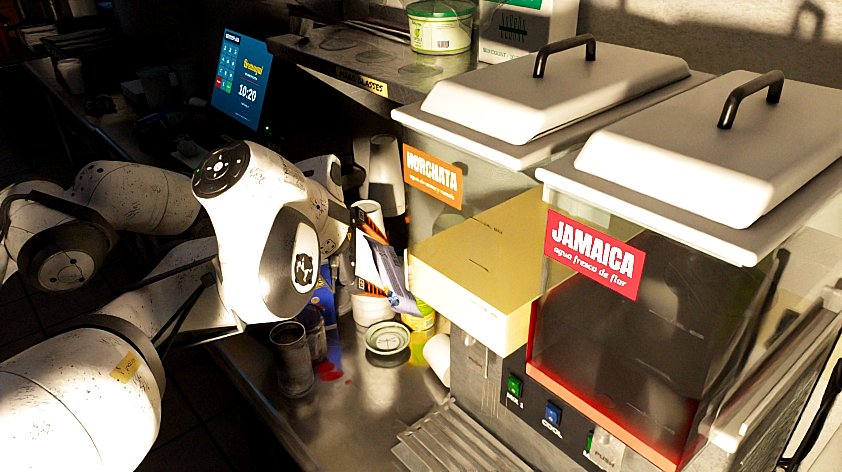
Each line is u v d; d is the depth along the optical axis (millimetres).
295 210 588
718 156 472
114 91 2309
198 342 566
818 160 477
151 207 899
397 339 1199
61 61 2231
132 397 376
